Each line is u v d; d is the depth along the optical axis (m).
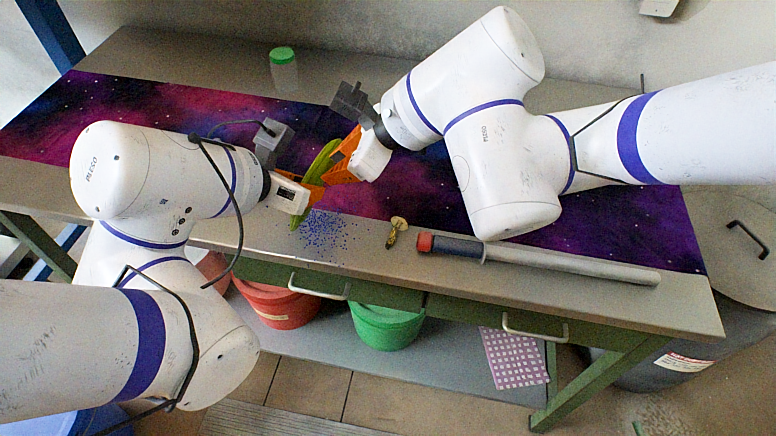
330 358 1.320
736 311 0.986
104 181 0.402
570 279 0.737
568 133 0.470
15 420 0.279
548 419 1.240
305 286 0.879
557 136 0.467
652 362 1.223
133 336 0.336
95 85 1.068
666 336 0.761
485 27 0.462
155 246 0.468
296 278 0.860
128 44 1.193
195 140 0.472
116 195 0.398
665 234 0.800
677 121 0.369
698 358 1.133
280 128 0.590
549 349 1.348
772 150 0.299
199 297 0.436
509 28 0.450
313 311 1.369
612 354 0.901
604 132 0.457
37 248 1.040
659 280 0.713
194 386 0.396
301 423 1.355
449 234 0.794
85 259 0.473
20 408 0.270
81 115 0.993
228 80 1.089
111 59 1.144
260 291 1.176
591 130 0.471
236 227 0.796
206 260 1.257
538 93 1.075
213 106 1.019
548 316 0.775
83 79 1.084
